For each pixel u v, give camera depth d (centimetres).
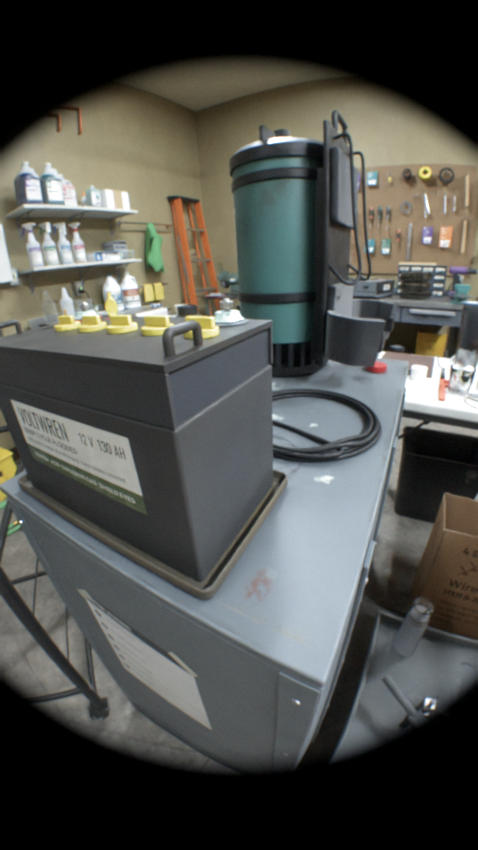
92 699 72.7
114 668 64.5
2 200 173.5
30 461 40.6
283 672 23.5
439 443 150.9
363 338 63.4
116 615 40.6
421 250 260.0
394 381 76.2
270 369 35.0
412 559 127.4
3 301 191.6
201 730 52.1
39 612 112.4
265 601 28.0
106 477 30.3
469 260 243.7
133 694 70.7
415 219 252.0
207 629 26.8
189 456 24.2
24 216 187.7
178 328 21.8
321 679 21.6
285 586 29.3
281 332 77.2
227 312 31.6
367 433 51.6
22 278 199.3
